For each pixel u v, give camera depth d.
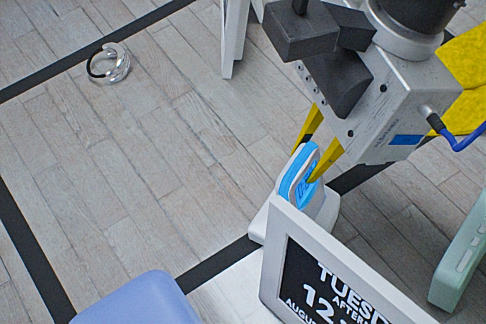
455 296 0.602
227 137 0.786
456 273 0.593
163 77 0.851
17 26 0.931
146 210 0.740
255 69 0.842
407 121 0.527
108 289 0.691
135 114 0.821
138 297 0.567
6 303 0.695
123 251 0.714
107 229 0.732
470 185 0.715
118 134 0.806
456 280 0.590
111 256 0.712
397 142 0.546
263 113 0.800
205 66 0.854
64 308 0.684
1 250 0.732
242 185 0.745
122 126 0.812
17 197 0.769
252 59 0.852
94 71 0.869
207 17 0.904
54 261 0.717
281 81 0.826
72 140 0.808
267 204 0.708
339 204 0.712
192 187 0.751
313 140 0.770
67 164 0.788
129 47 0.887
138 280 0.579
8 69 0.886
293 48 0.474
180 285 0.684
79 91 0.852
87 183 0.770
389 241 0.688
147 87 0.844
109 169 0.778
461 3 0.500
